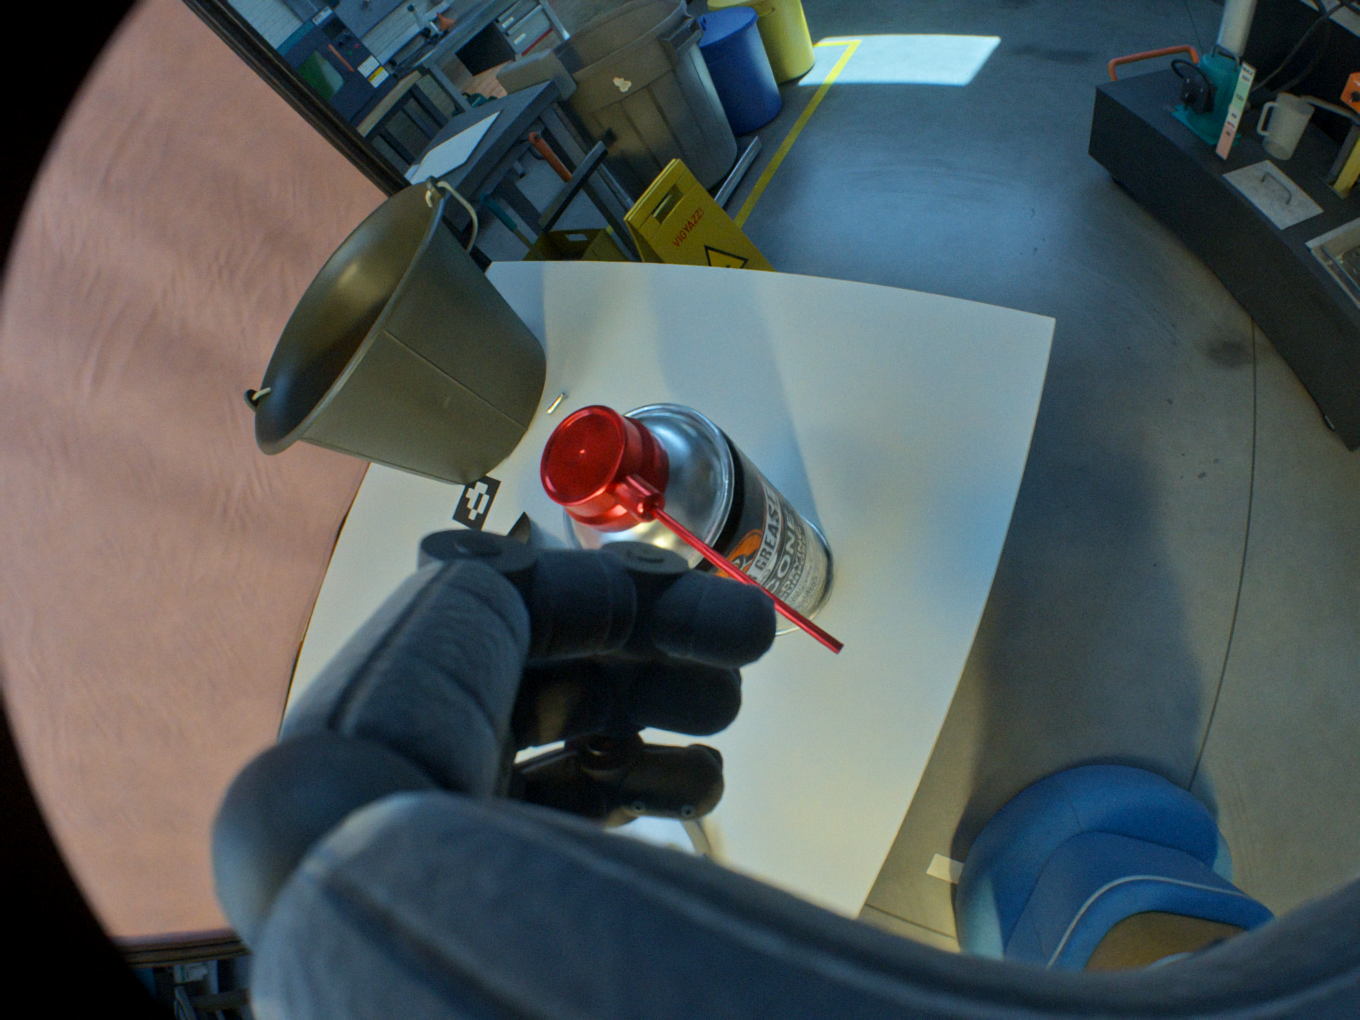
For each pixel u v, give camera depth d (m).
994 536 0.373
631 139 1.419
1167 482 1.042
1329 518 0.869
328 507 0.611
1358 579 0.798
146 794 0.330
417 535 0.563
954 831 0.939
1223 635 0.893
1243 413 1.023
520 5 1.950
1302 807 0.690
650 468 0.205
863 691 0.363
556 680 0.076
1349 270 0.798
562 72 1.092
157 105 0.226
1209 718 0.846
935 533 0.387
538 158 2.418
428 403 0.420
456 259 0.416
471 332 0.438
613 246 1.430
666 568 0.080
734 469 0.237
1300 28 0.709
